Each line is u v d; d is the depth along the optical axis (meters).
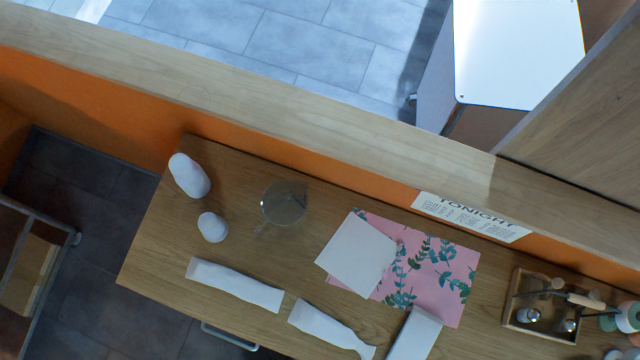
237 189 1.295
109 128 1.690
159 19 2.491
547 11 1.470
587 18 1.817
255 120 1.077
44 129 2.250
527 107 1.377
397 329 1.192
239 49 2.429
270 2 2.505
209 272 1.213
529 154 0.988
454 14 1.465
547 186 1.027
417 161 1.046
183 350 2.040
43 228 2.038
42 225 2.042
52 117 1.906
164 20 2.488
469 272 1.226
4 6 1.187
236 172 1.308
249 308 1.211
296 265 1.239
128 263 1.245
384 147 1.056
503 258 1.235
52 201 2.228
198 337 2.055
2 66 1.435
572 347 1.167
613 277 1.147
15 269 1.898
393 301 1.210
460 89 1.393
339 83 2.368
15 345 1.897
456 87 1.395
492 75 1.405
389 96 2.346
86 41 1.144
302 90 1.095
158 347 2.043
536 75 1.405
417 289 1.217
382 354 1.176
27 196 2.237
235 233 1.263
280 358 2.028
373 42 2.429
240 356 2.032
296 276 1.232
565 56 1.424
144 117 1.380
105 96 1.325
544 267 1.226
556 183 1.029
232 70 1.112
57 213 2.211
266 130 1.071
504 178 1.033
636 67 0.586
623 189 0.951
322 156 1.131
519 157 1.023
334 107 1.083
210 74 1.110
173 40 2.452
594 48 0.622
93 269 2.138
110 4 2.529
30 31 1.160
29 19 1.171
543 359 1.161
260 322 1.202
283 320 1.202
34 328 2.064
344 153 1.053
